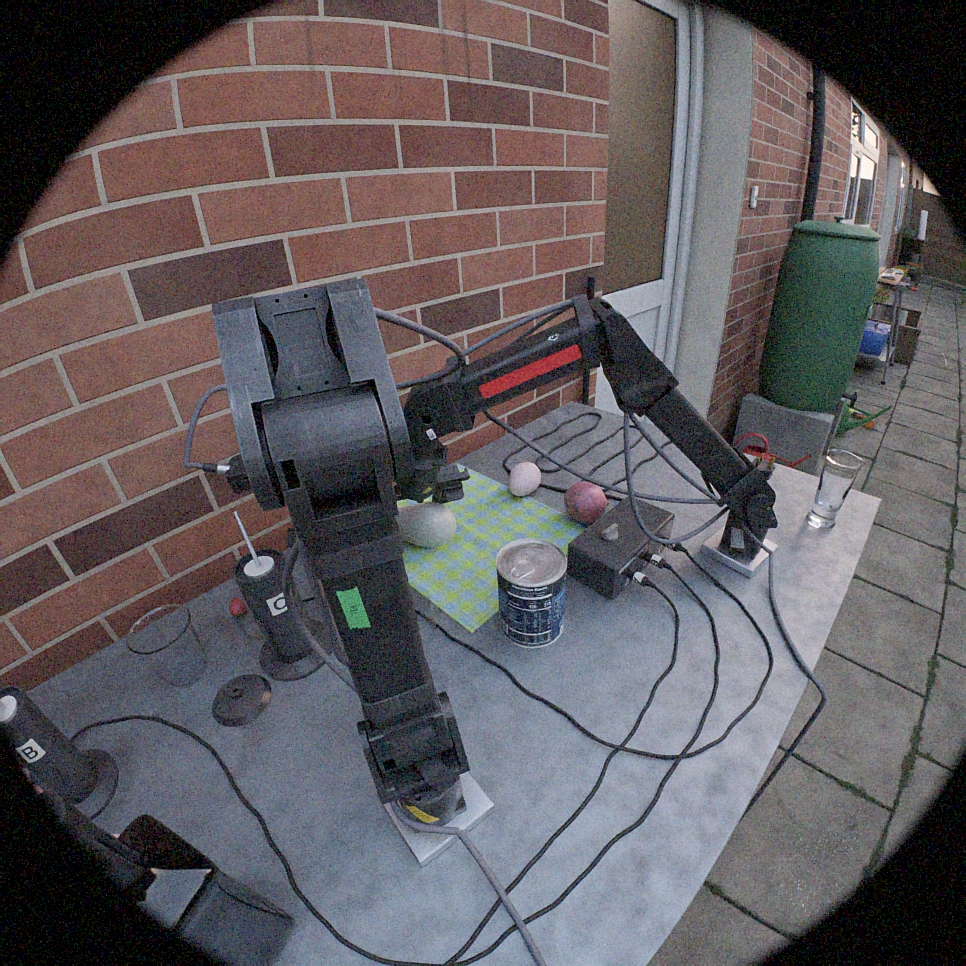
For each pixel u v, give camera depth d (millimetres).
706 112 1632
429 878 390
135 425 599
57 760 396
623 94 1369
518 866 396
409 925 358
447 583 708
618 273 1707
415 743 368
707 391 2177
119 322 541
